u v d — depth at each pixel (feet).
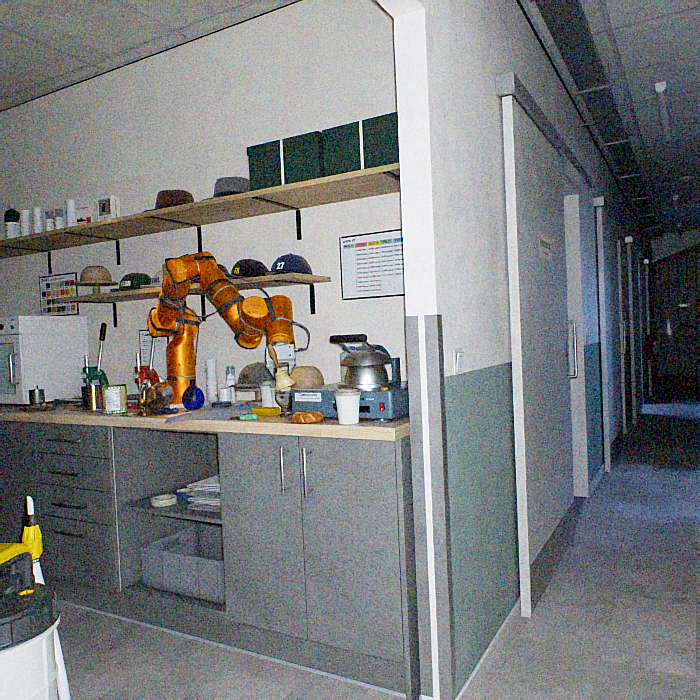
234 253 9.652
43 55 10.138
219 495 7.946
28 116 12.035
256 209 8.911
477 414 6.980
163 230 10.245
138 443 8.774
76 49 9.984
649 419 24.675
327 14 8.640
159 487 9.095
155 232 10.397
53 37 9.566
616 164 17.032
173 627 8.253
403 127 6.031
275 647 7.412
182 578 8.139
